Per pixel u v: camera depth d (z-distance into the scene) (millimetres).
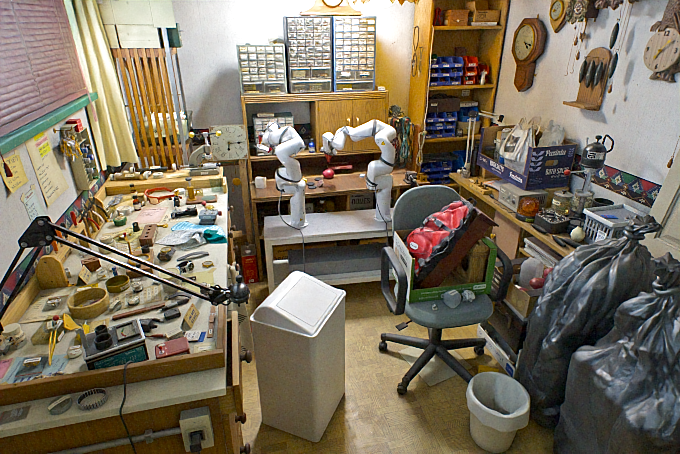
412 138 3351
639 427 1382
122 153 2467
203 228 1934
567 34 2603
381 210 2823
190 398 1092
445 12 3091
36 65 1636
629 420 1403
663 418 1361
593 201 2355
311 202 3518
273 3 3026
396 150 3295
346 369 2407
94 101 2280
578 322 1758
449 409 2161
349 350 2546
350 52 3033
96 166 2147
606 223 2102
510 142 2748
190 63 3060
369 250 2992
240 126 2848
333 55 3019
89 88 2195
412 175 3188
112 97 2310
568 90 2637
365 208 3534
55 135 1835
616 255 1776
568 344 1844
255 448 1968
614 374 1513
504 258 2124
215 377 1138
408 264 2098
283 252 3289
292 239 2671
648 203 2195
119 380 1108
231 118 3280
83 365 1181
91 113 2234
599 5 2201
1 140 1320
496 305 2445
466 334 2675
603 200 2383
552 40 2727
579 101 2530
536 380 1980
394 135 2647
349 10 2941
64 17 1970
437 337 2355
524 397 1901
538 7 2821
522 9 2973
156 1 2266
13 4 1514
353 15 2965
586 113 2520
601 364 1578
